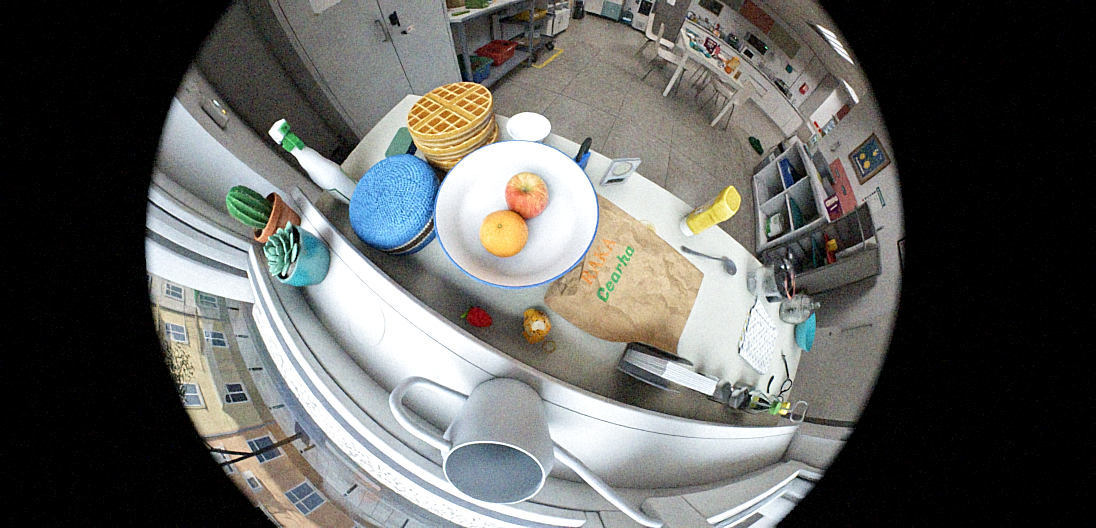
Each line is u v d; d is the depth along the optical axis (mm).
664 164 1547
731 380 277
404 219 291
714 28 1775
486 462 128
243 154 145
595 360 314
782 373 248
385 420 137
